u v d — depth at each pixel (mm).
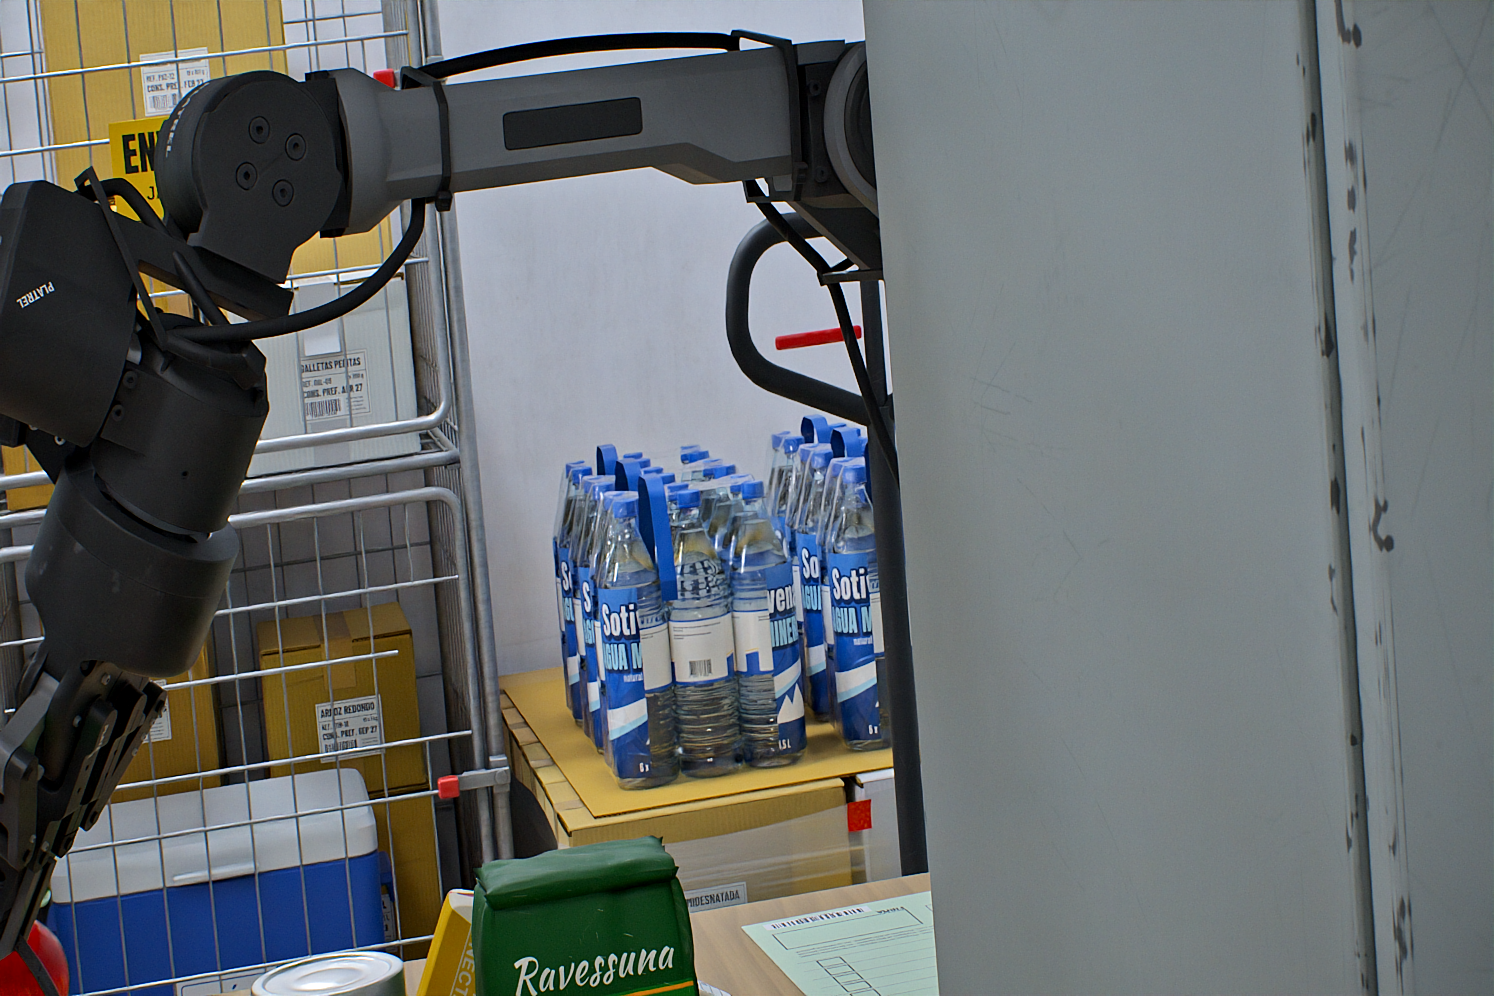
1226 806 800
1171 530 823
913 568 1136
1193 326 788
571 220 5008
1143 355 833
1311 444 712
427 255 4601
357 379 4178
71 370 1142
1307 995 751
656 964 1273
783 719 4041
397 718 4626
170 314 1197
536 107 1224
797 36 5058
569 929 1266
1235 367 759
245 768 4145
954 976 1135
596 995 1267
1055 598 945
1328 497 705
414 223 1211
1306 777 737
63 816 1208
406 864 4643
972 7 975
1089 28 852
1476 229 685
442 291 4147
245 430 1178
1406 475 686
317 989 1243
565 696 4723
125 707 1223
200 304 1162
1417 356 684
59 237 1143
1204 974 832
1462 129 682
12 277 1132
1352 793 711
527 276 5001
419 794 4194
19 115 4825
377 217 1206
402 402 4192
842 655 4079
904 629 3582
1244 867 790
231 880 4190
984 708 1049
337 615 4845
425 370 4866
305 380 4162
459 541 4173
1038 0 900
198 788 4564
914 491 1123
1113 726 896
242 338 1160
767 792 3937
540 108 1224
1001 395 986
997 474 1001
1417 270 683
